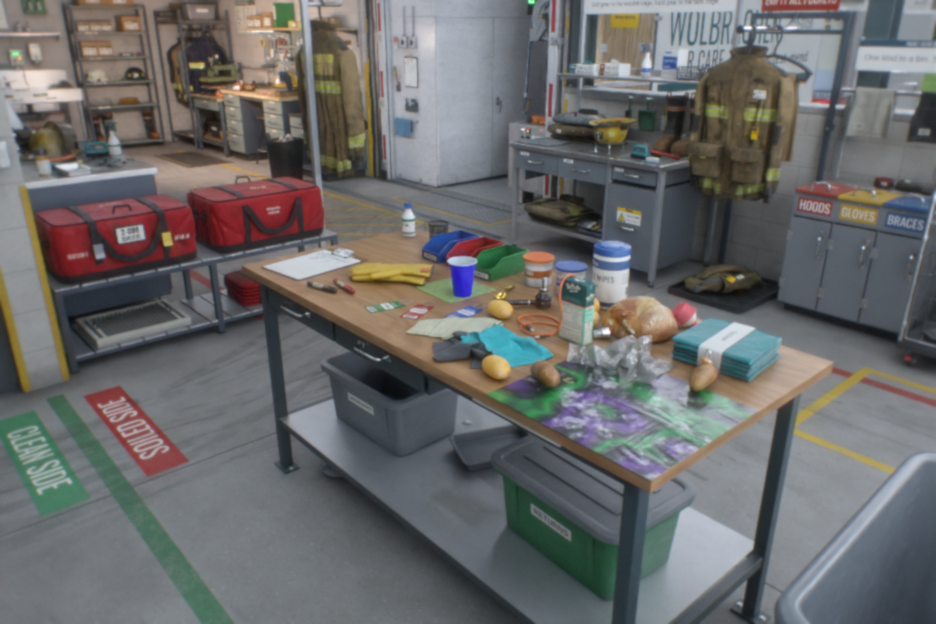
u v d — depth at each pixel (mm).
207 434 3179
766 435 3171
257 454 3030
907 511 1706
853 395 3515
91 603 2247
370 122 8413
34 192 3884
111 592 2290
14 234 3317
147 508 2689
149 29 10687
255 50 10049
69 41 10017
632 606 1601
